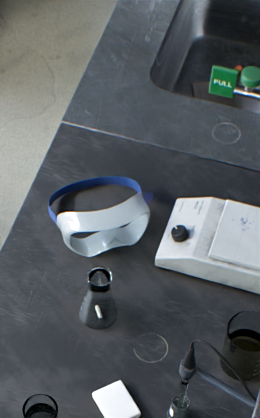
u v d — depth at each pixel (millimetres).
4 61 3011
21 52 3032
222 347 1439
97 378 1411
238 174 1609
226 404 1391
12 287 1492
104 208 1571
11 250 1527
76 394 1398
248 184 1598
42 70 2993
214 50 2100
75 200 1579
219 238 1456
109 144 1641
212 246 1449
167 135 1652
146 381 1409
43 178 1602
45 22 3102
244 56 2091
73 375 1414
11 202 2728
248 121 1669
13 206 2721
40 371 1417
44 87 2956
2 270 1508
